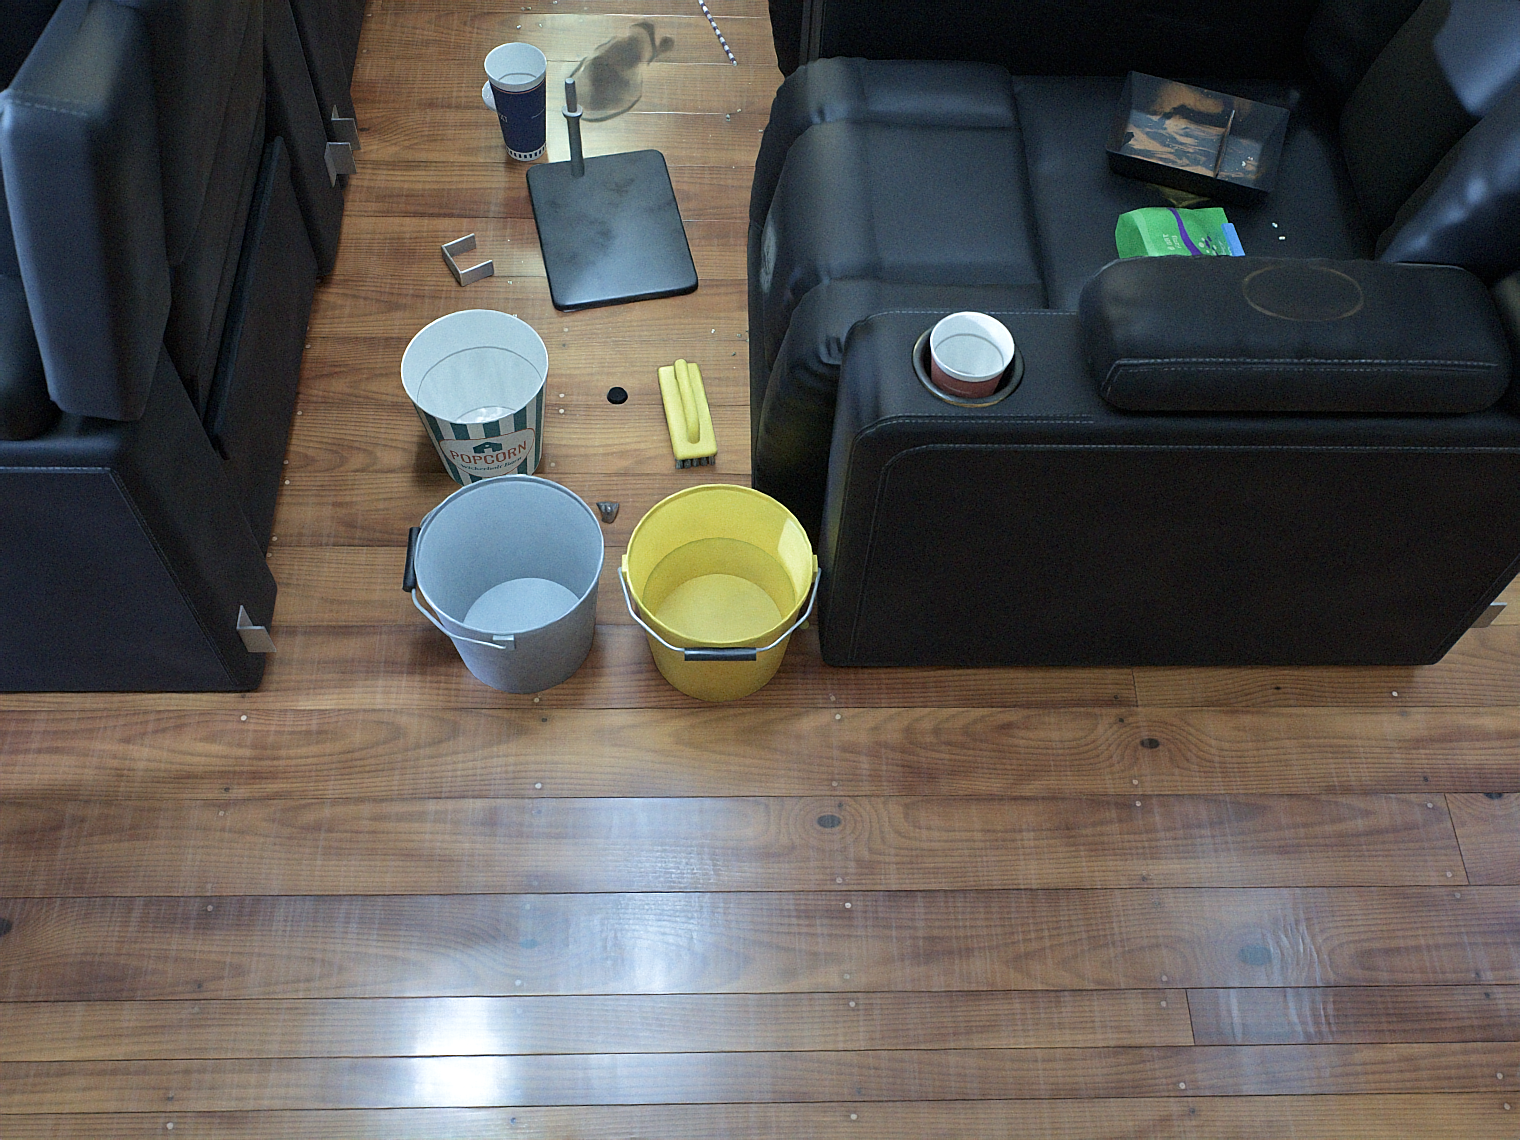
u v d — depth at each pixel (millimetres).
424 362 1967
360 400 2110
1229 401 1430
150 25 1161
